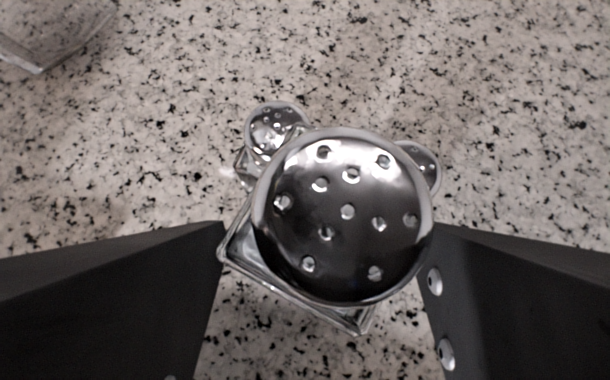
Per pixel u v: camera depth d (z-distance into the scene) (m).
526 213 0.245
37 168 0.246
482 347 0.056
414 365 0.213
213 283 0.087
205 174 0.248
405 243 0.062
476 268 0.058
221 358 0.211
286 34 0.289
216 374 0.208
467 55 0.287
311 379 0.209
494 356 0.052
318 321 0.219
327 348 0.214
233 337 0.215
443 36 0.293
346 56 0.284
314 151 0.064
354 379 0.209
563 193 0.251
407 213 0.063
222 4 0.297
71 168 0.247
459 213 0.244
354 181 0.063
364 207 0.062
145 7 0.294
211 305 0.085
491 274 0.053
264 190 0.063
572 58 0.289
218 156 0.253
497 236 0.065
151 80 0.272
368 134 0.067
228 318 0.218
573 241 0.240
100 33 0.284
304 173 0.063
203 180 0.247
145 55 0.279
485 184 0.251
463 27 0.296
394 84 0.276
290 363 0.211
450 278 0.069
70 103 0.263
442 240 0.073
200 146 0.255
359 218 0.062
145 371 0.052
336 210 0.062
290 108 0.177
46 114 0.260
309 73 0.278
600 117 0.272
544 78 0.282
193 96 0.268
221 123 0.261
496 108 0.272
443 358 0.069
